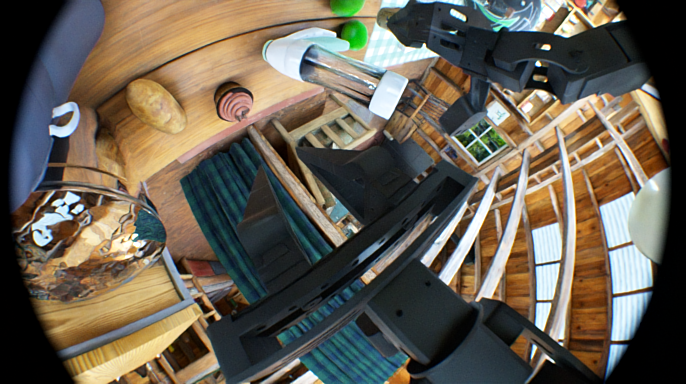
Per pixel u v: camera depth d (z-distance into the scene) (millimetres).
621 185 730
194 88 204
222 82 232
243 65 235
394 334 51
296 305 60
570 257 561
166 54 138
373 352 778
